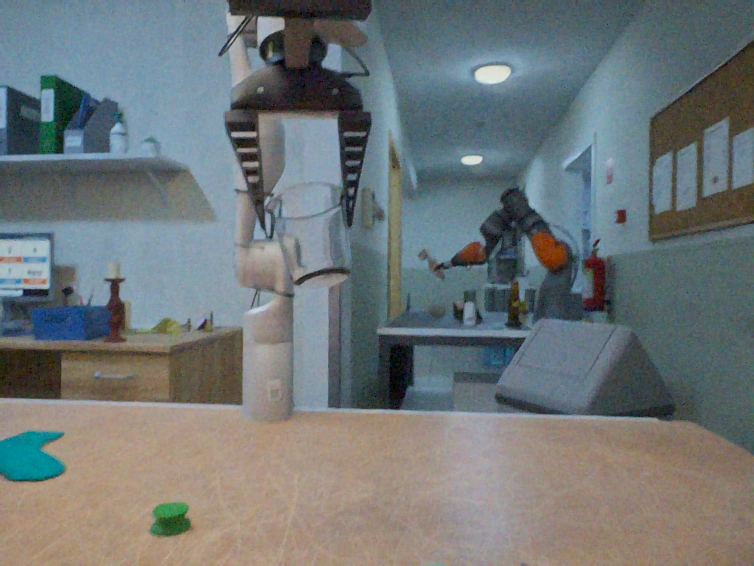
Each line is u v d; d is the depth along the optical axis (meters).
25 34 2.742
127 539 0.538
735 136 2.183
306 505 0.621
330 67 2.246
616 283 3.717
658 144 2.970
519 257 8.388
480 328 2.436
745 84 2.116
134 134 2.675
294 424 0.964
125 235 2.686
